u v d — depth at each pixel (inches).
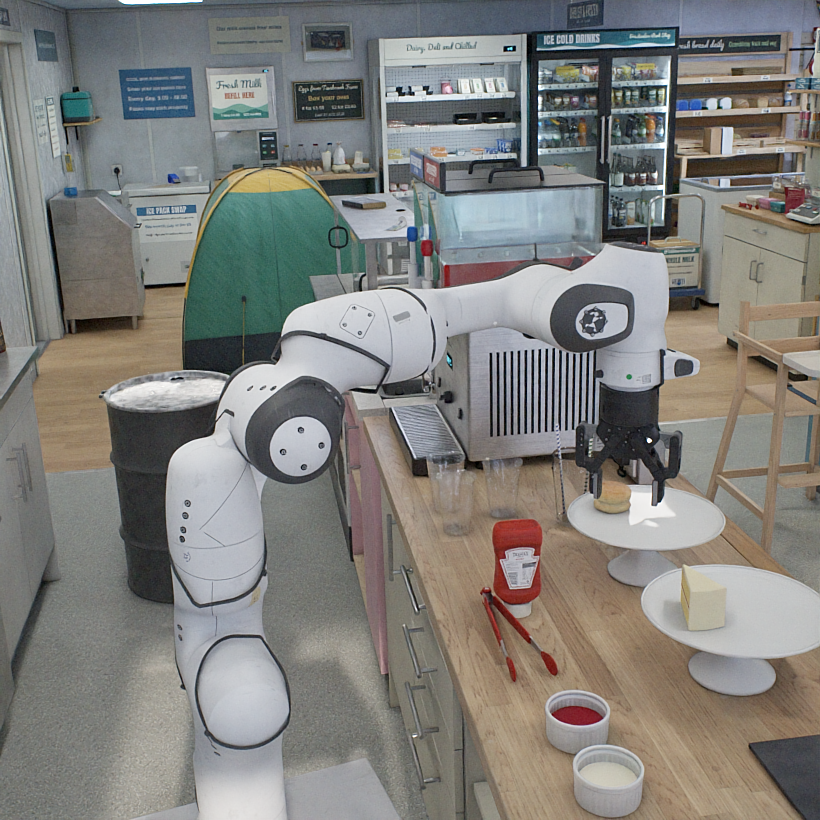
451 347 99.94
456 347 97.44
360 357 46.53
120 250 299.10
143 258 359.37
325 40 369.04
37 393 249.65
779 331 237.34
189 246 360.37
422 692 94.16
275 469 44.53
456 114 370.99
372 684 128.27
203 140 373.62
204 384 153.20
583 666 65.54
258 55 367.68
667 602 64.24
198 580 47.14
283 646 137.35
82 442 215.58
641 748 57.64
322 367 46.26
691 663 64.75
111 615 146.75
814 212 225.44
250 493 47.26
